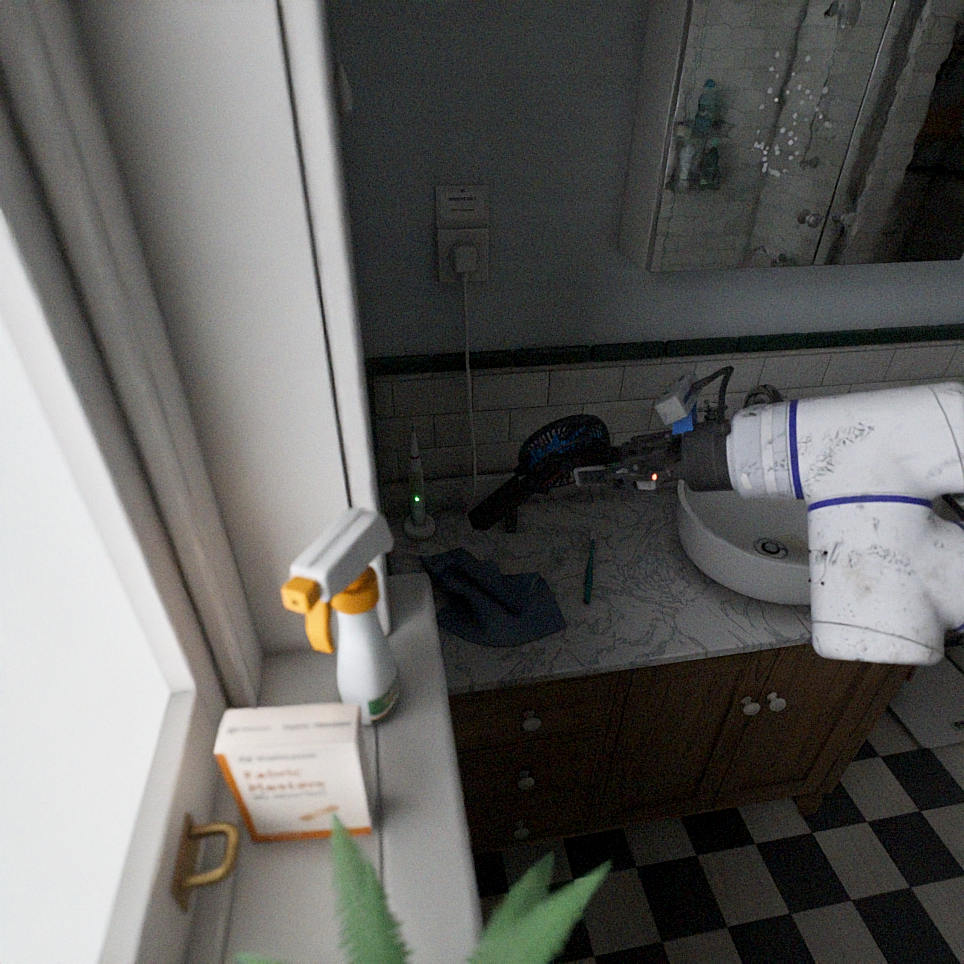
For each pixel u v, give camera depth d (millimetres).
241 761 356
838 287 1209
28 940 243
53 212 272
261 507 446
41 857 256
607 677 1057
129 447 339
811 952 1330
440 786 443
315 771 368
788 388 1320
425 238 1020
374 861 402
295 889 388
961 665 1957
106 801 314
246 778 366
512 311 1119
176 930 340
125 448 333
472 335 1131
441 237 1009
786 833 1531
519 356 1151
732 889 1428
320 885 390
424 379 1158
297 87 309
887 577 522
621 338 1189
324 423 417
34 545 272
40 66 245
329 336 386
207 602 415
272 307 367
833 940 1349
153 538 360
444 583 1083
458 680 965
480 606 1039
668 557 1204
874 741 1738
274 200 335
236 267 351
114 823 320
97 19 280
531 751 1151
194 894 371
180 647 390
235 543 460
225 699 471
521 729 1104
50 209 271
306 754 357
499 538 1242
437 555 1186
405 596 594
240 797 378
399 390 1158
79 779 291
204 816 401
